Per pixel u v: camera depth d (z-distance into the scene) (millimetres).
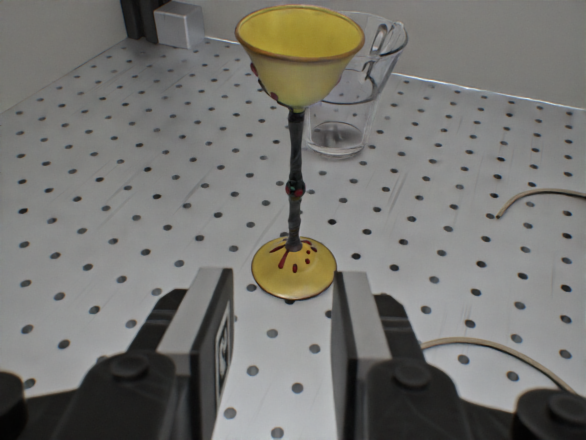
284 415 246
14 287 302
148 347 84
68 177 381
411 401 64
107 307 292
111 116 447
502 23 451
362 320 87
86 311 290
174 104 465
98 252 324
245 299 298
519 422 62
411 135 433
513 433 64
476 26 460
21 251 324
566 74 457
